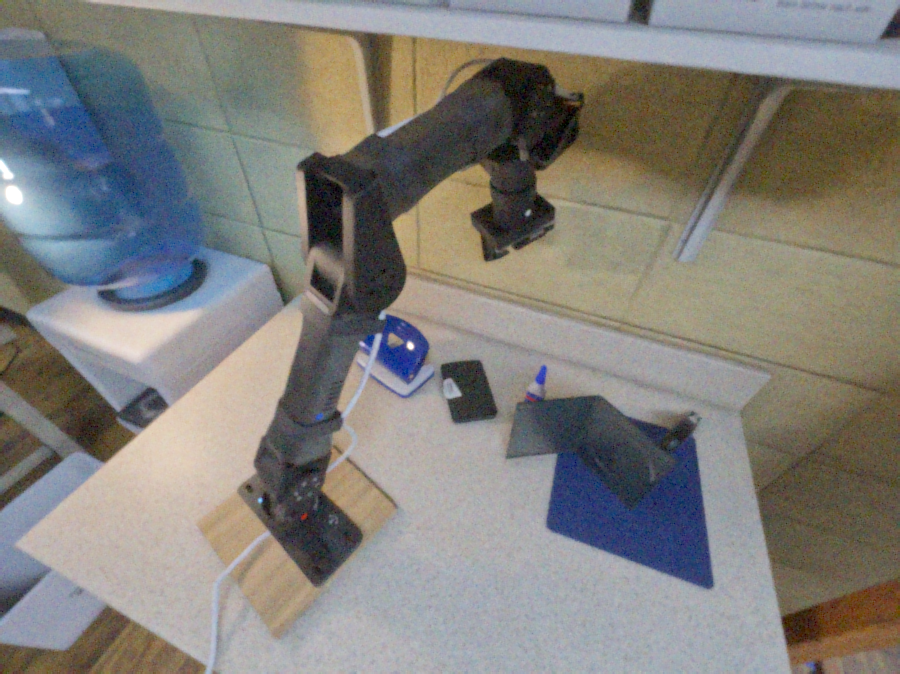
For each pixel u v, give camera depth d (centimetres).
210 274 82.8
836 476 73.9
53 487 119.0
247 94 68.0
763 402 69.4
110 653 110.4
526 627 45.8
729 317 61.7
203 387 69.1
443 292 78.3
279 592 46.1
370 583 48.3
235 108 70.8
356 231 29.9
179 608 45.6
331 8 31.6
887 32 30.0
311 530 50.3
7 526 110.5
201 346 75.8
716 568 51.4
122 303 71.7
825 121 43.3
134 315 72.4
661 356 68.9
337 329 35.6
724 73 43.8
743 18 27.7
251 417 65.0
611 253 62.1
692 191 52.4
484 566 50.3
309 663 42.6
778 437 73.1
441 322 84.1
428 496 56.7
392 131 34.8
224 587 47.3
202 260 86.5
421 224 72.0
